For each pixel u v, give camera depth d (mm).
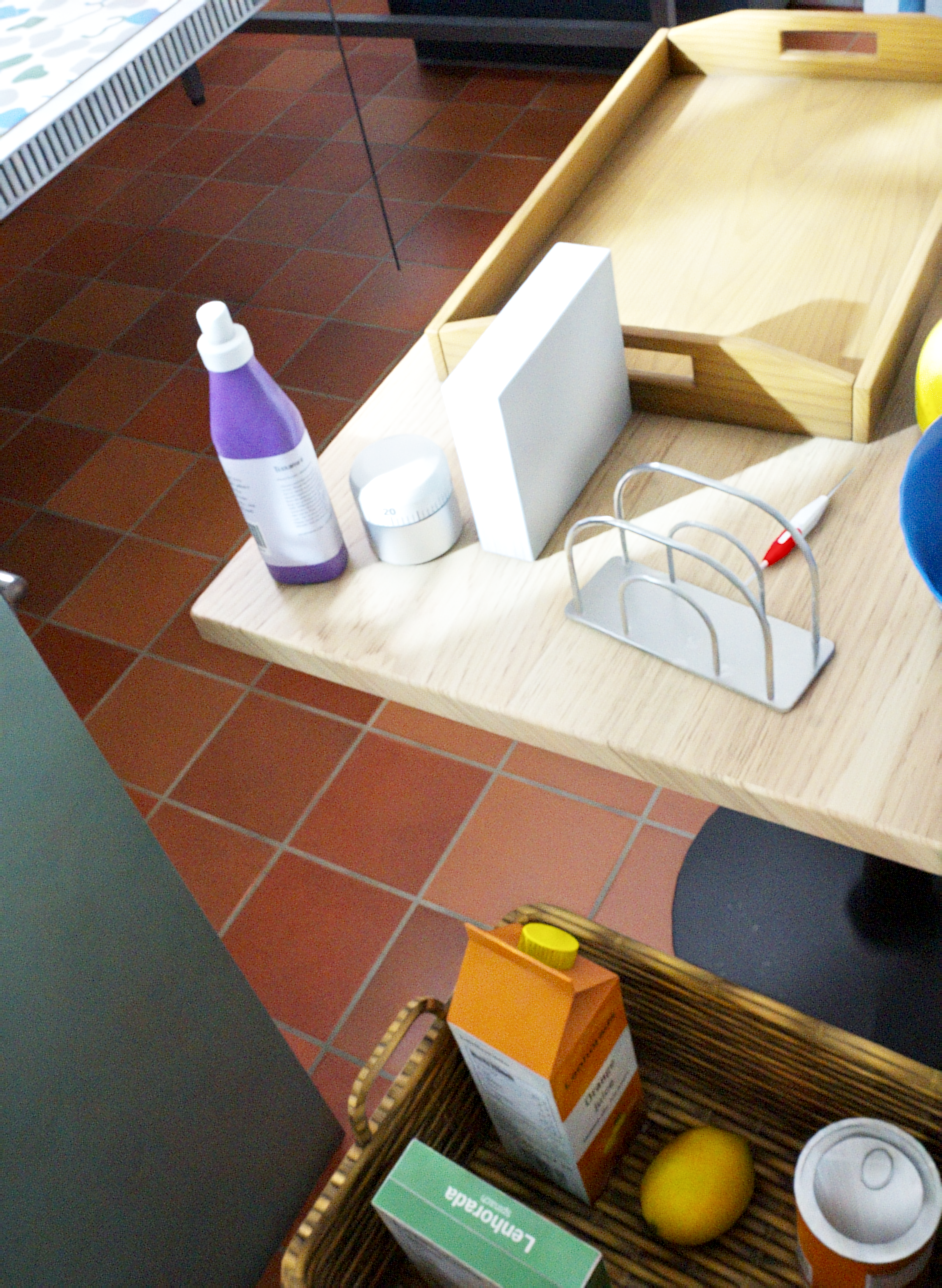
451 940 1503
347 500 876
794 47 2812
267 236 2680
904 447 811
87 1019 960
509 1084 733
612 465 850
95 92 1275
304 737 1751
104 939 955
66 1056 950
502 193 2620
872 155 1027
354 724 1750
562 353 765
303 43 3317
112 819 931
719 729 693
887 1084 734
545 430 770
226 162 2943
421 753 1696
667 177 1062
